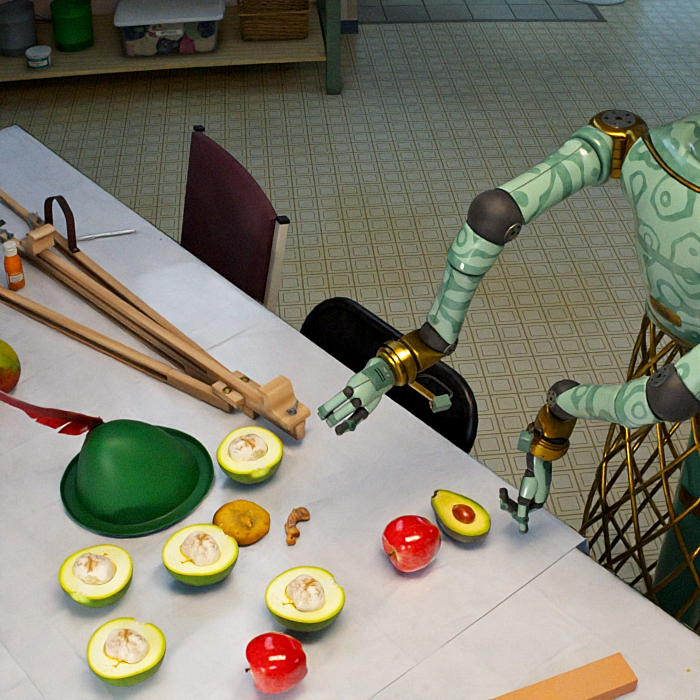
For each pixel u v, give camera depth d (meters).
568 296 3.515
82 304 2.159
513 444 2.985
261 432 1.814
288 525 1.712
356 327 2.117
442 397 1.629
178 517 1.726
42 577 1.625
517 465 2.924
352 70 4.777
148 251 2.306
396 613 1.601
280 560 1.673
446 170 4.111
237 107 4.481
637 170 1.489
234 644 1.548
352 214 3.856
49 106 4.489
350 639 1.562
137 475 1.684
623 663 1.504
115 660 1.454
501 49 5.003
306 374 2.012
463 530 1.678
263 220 2.294
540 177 1.504
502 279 3.577
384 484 1.804
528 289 3.538
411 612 1.603
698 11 5.522
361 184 4.016
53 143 4.235
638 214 1.498
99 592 1.544
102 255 2.292
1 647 1.517
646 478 2.895
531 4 5.470
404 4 5.410
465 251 1.501
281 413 1.826
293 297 3.472
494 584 1.647
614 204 3.962
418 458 1.853
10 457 1.821
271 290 2.338
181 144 4.230
